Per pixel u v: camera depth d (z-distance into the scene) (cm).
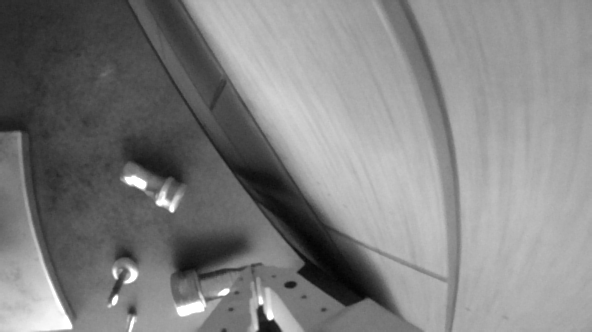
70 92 9.8
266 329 23.5
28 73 7.5
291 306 5.6
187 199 15.8
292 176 25.4
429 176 9.1
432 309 18.0
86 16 9.3
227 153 55.8
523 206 5.4
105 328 11.2
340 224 23.4
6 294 5.9
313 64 10.6
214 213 17.0
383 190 13.0
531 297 6.3
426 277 15.0
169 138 14.7
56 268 9.3
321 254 45.8
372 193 14.3
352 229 21.5
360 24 6.9
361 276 31.9
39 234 8.4
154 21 31.5
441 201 9.3
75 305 9.9
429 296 16.7
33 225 8.0
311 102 13.1
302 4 8.1
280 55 12.1
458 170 7.5
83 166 10.9
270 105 17.8
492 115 5.0
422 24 5.1
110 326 11.4
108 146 12.0
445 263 11.8
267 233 19.9
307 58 10.6
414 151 9.1
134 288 13.1
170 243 15.0
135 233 13.4
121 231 12.8
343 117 11.7
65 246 10.0
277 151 23.9
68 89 9.7
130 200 13.2
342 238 26.2
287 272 7.9
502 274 7.7
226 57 18.0
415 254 14.4
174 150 15.0
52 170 9.5
